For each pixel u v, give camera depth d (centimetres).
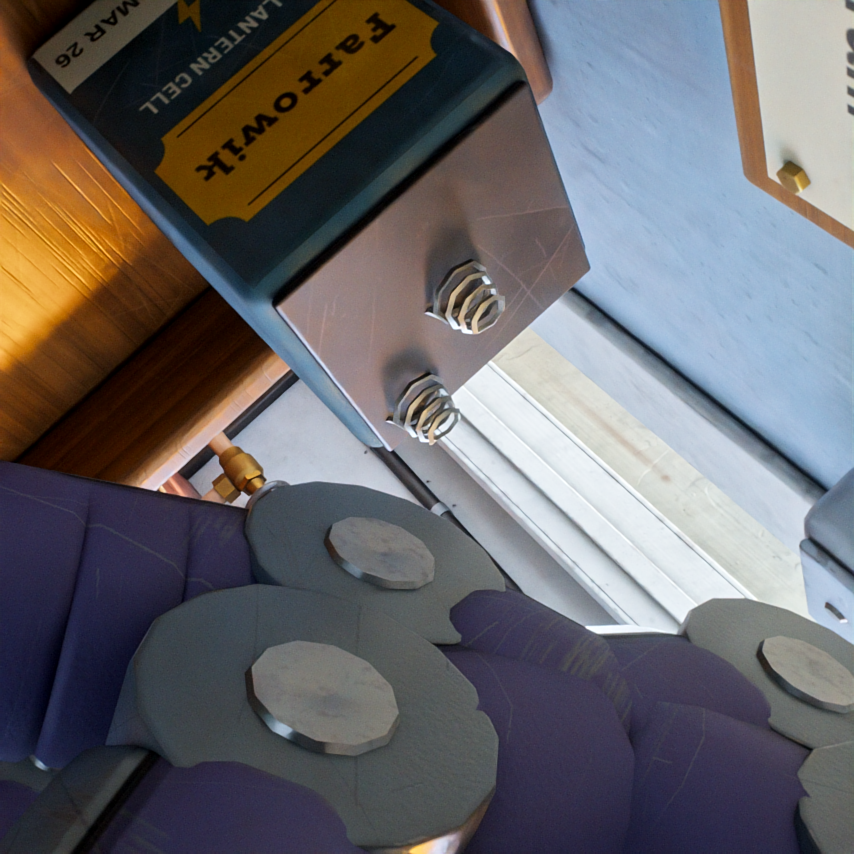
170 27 23.9
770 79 21.0
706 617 8.9
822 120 20.6
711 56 24.3
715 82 25.0
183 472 170.4
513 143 21.4
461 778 6.2
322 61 22.0
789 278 29.3
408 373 23.8
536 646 7.6
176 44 23.6
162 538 7.5
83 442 31.7
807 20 18.8
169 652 6.3
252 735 6.0
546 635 7.8
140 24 24.3
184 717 5.9
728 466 44.2
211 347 31.7
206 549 7.6
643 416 49.2
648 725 7.3
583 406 149.8
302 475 165.5
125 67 23.8
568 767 6.8
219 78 22.7
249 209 20.9
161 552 7.4
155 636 6.4
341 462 164.3
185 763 5.6
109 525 7.4
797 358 32.9
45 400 31.8
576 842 6.7
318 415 169.1
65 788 5.5
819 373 32.4
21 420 31.7
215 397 31.0
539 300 25.1
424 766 6.2
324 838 5.5
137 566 7.3
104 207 29.1
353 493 8.8
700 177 29.1
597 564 131.4
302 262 20.3
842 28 18.2
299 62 22.2
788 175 22.5
